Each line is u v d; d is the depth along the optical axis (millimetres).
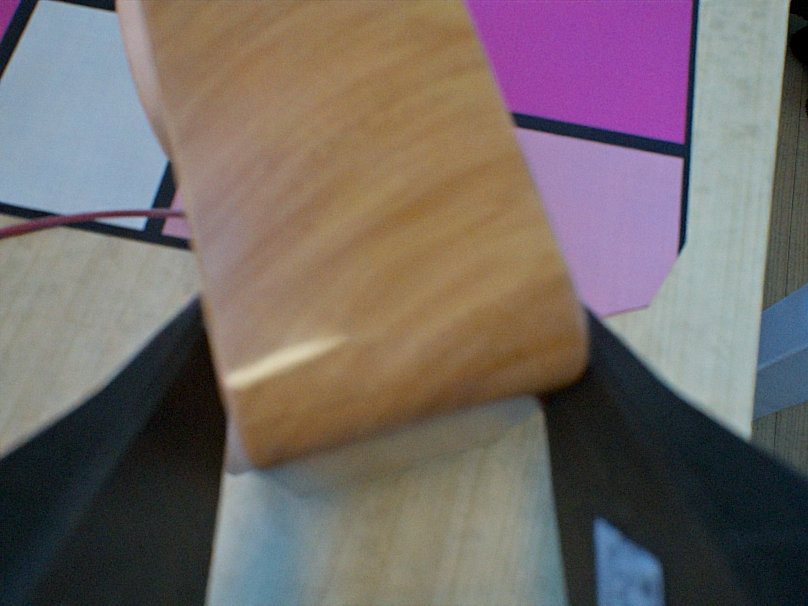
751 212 169
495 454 145
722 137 176
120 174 162
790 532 51
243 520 138
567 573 86
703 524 53
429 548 138
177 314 84
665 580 59
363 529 139
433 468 144
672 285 161
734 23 189
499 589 136
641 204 166
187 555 78
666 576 59
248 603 133
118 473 60
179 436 74
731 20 189
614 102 176
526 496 143
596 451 74
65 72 172
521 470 144
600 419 73
